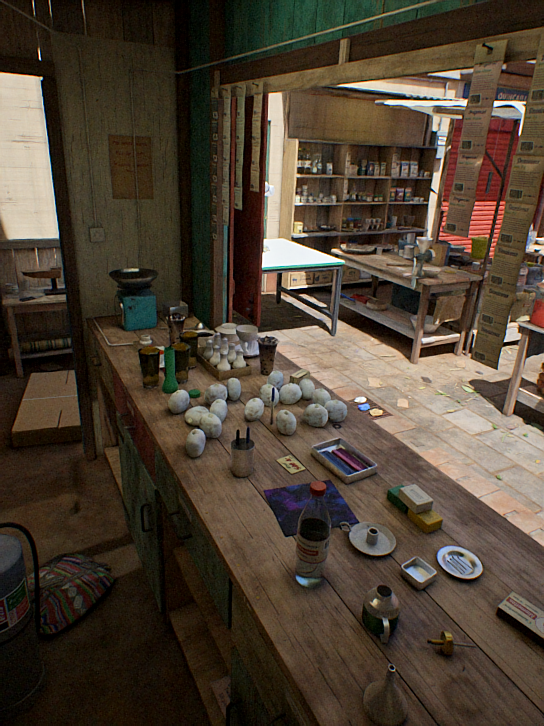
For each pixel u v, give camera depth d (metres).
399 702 0.875
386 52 1.258
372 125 6.588
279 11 1.739
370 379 4.327
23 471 2.931
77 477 2.902
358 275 6.987
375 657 0.982
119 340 2.442
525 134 0.926
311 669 0.954
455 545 1.272
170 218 2.789
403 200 6.916
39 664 1.760
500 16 0.982
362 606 1.090
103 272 2.728
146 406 1.854
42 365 4.246
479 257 5.844
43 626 1.986
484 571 1.198
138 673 1.862
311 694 0.911
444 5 1.150
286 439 1.690
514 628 1.058
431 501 1.330
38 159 5.003
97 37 2.338
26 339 4.325
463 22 1.055
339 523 1.320
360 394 4.050
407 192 6.876
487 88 0.982
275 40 1.787
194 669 1.796
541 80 0.887
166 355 1.909
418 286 4.507
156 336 2.516
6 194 4.985
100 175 2.550
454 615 1.080
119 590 2.195
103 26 2.334
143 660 1.909
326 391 1.874
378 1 1.327
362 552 1.235
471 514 1.384
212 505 1.367
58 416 3.304
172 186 2.732
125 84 2.457
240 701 1.231
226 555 1.204
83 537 2.473
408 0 1.239
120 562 2.339
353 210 6.888
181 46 2.466
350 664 0.967
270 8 1.786
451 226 1.103
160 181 2.694
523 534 1.322
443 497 1.446
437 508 1.400
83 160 2.491
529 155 0.930
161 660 1.912
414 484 1.389
